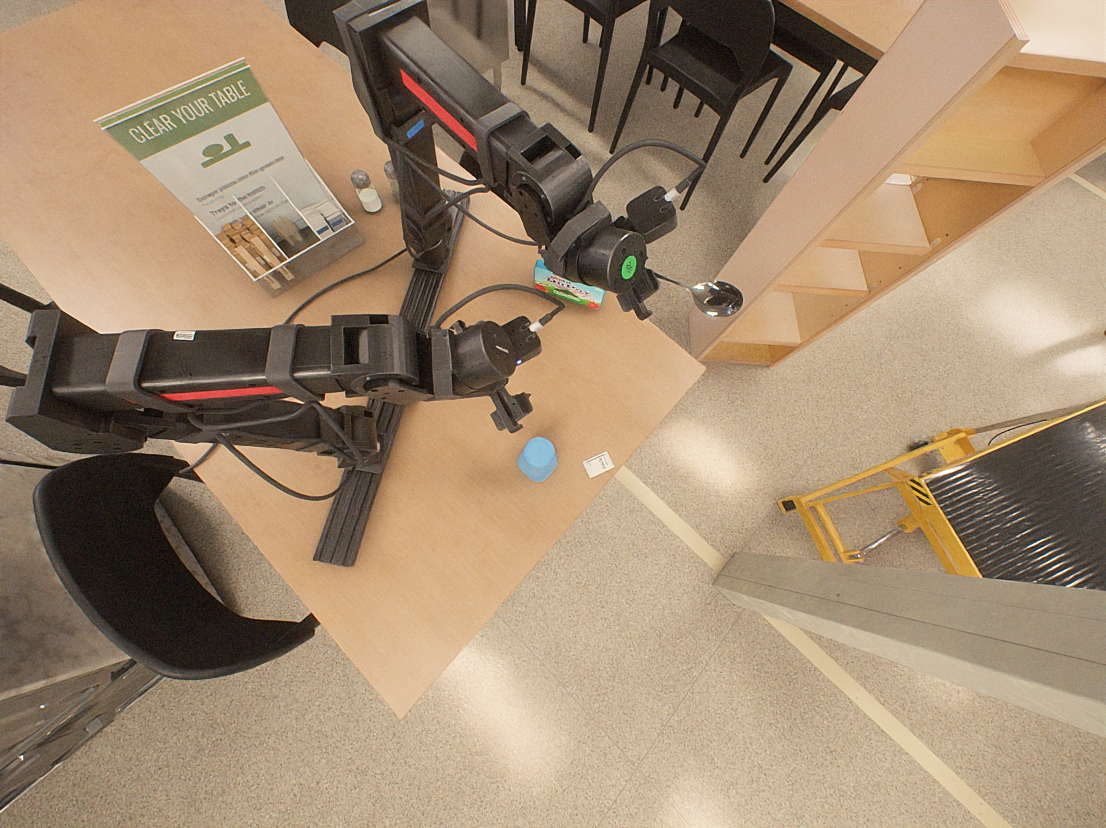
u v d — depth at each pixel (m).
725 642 1.323
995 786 1.249
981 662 0.560
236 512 0.672
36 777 1.012
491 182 0.428
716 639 1.324
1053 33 0.601
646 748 1.214
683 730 1.235
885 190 1.051
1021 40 0.558
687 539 1.419
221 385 0.325
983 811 1.224
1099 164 2.245
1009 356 1.778
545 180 0.374
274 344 0.338
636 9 2.386
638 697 1.255
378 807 1.123
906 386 1.689
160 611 0.627
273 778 1.126
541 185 0.372
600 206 0.407
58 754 1.002
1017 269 1.947
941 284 1.882
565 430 0.761
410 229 0.707
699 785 1.194
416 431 0.739
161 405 0.331
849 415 1.626
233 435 0.437
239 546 1.308
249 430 0.447
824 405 1.632
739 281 1.297
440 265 0.825
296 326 0.347
